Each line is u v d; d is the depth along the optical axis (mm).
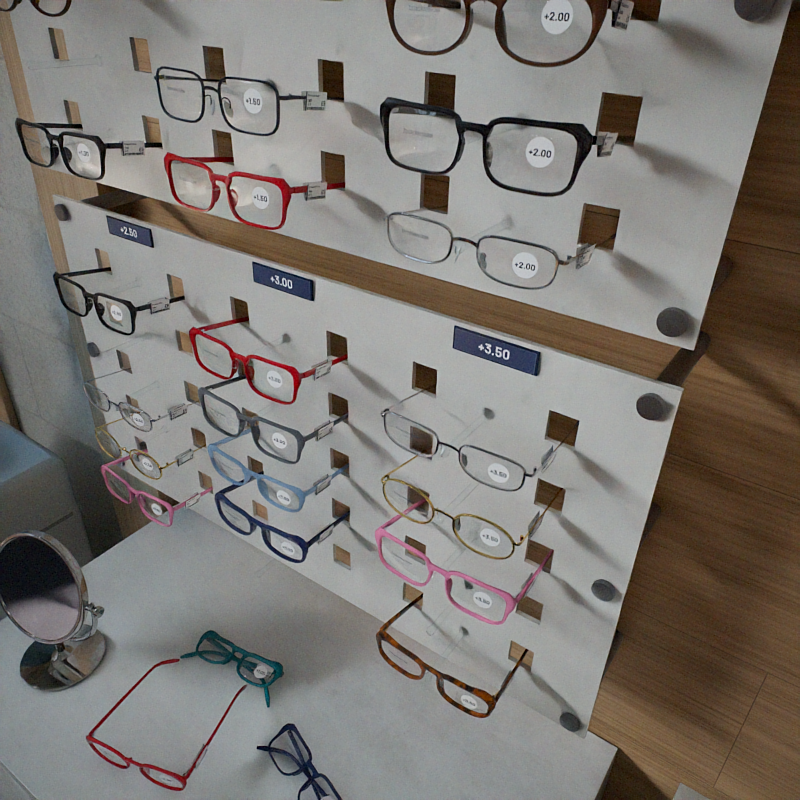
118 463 963
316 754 787
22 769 764
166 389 818
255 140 572
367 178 523
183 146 625
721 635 658
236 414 647
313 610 962
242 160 590
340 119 515
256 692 852
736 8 344
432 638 722
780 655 630
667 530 643
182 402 810
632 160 408
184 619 943
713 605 649
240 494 822
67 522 1225
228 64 555
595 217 558
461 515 530
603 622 575
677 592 666
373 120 499
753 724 680
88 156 612
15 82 871
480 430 564
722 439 575
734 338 535
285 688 858
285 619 948
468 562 640
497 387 536
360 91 495
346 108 508
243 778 762
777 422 543
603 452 505
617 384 475
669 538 646
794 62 442
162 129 632
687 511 623
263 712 829
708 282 412
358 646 913
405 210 516
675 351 567
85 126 696
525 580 607
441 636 711
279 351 669
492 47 428
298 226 585
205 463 838
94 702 834
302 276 608
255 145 575
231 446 789
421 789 757
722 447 578
